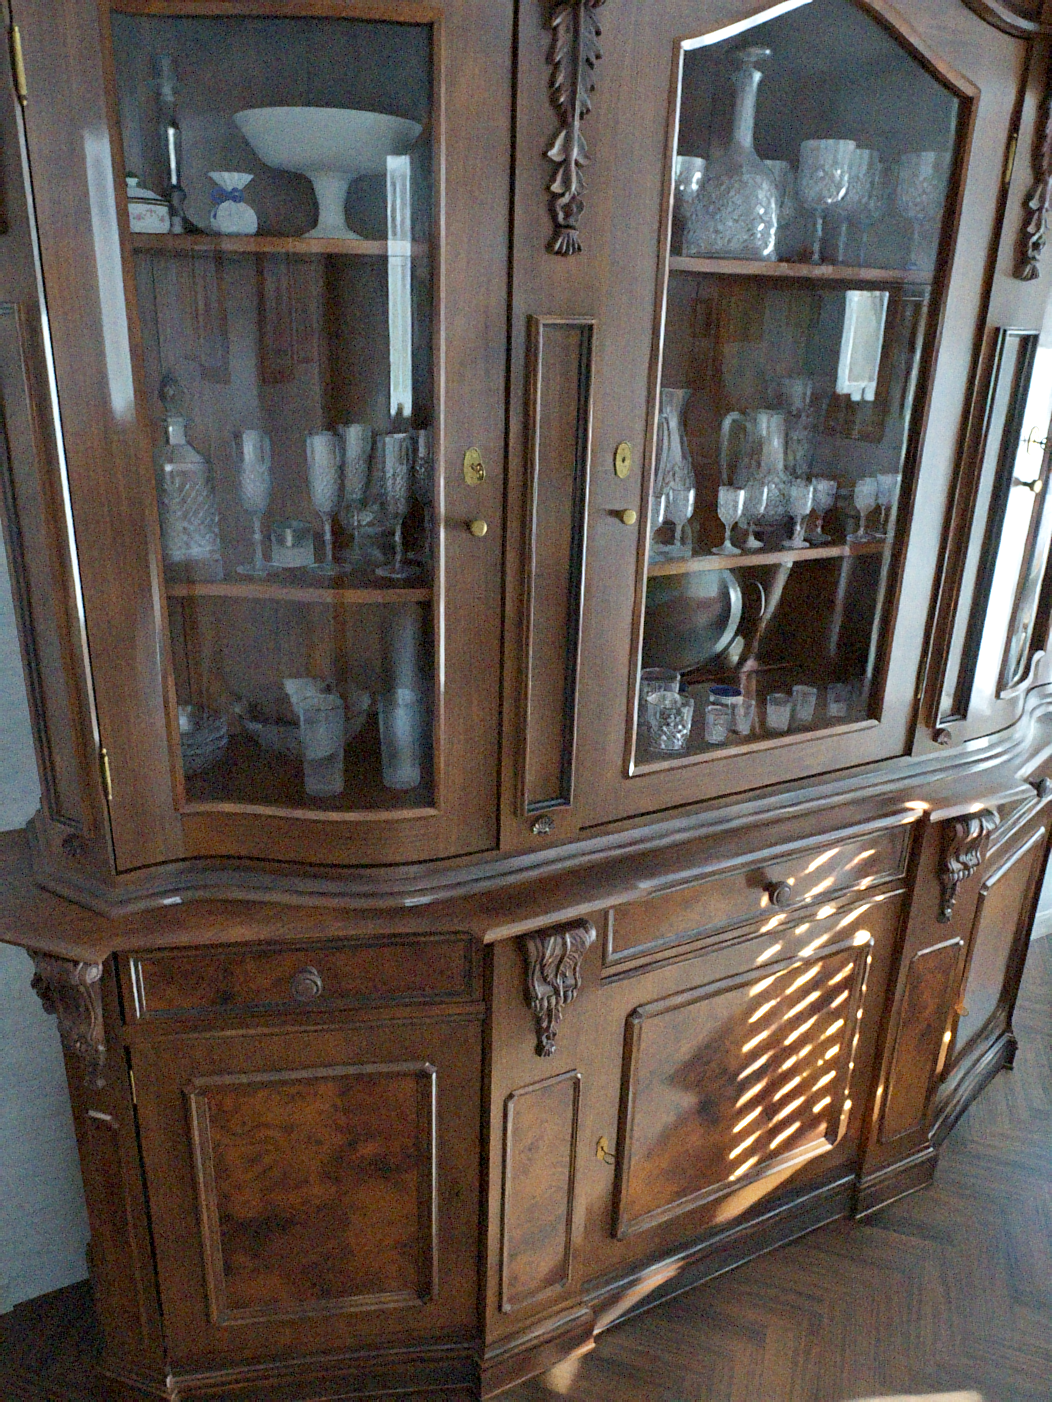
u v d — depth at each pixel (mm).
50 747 1439
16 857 1601
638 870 1620
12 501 1319
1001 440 1771
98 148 1180
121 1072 1523
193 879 1506
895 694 1873
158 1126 1575
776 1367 1901
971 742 2014
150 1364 1739
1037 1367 1916
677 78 1300
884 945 2005
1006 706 2054
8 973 1760
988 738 2040
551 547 1427
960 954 2101
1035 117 1581
